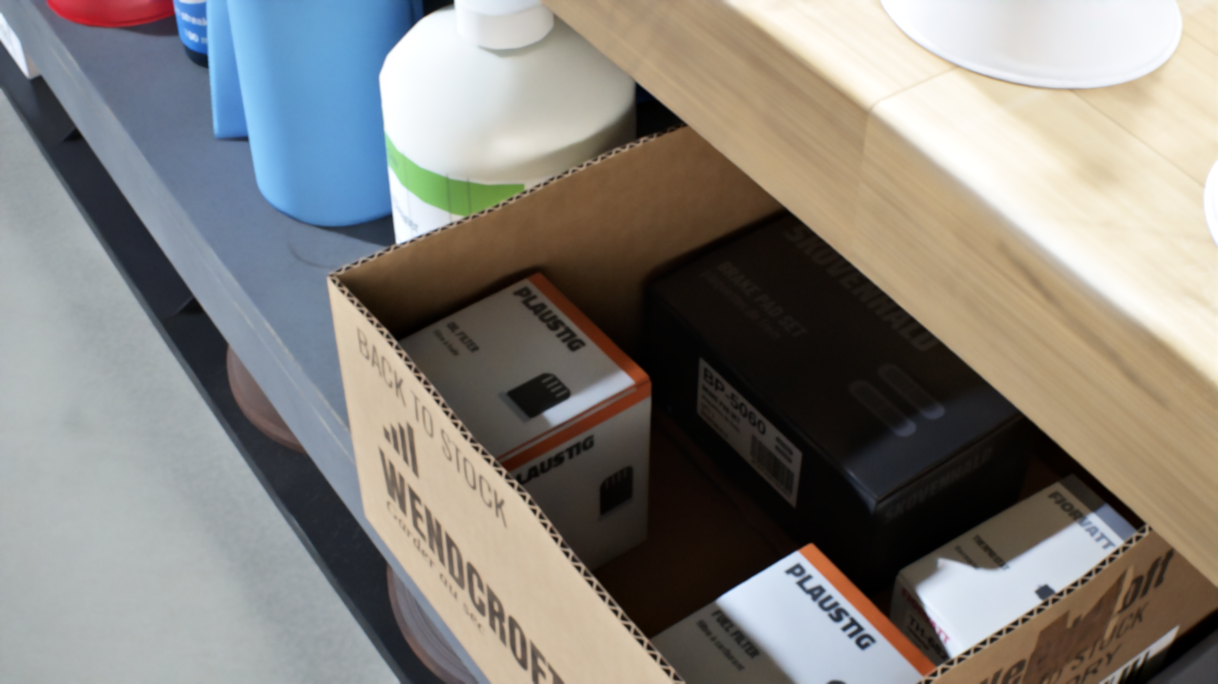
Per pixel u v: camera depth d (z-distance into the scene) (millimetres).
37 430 1359
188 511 1298
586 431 699
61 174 1477
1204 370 284
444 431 642
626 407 707
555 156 764
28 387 1395
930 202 333
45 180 1599
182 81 1063
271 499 1226
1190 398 289
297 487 1211
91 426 1363
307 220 957
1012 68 343
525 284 747
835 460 720
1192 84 345
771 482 772
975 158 325
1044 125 333
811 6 363
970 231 326
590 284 794
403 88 775
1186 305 295
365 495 784
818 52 350
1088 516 727
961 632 683
